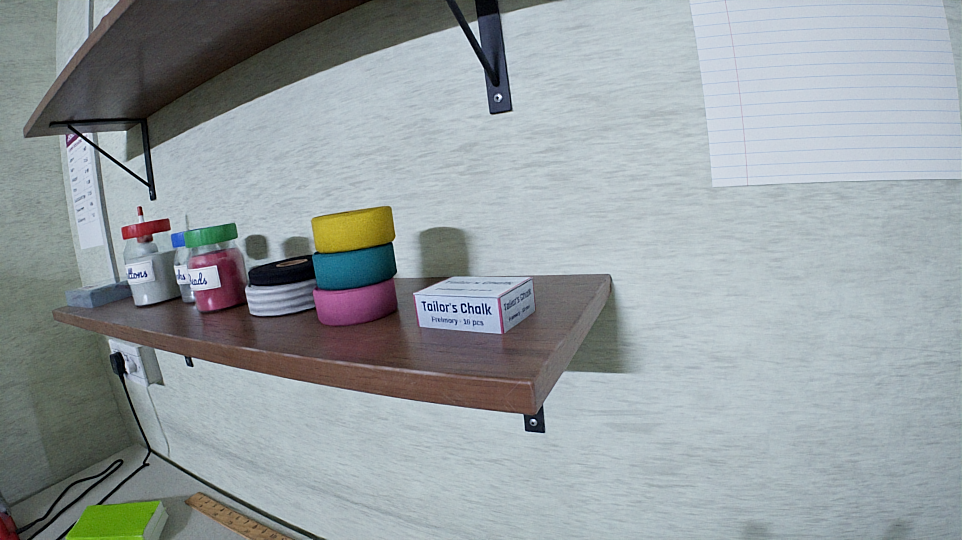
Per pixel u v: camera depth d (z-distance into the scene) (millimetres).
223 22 370
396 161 431
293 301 353
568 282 352
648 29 309
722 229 319
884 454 285
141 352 754
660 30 305
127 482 780
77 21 738
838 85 255
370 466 551
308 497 640
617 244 358
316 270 309
